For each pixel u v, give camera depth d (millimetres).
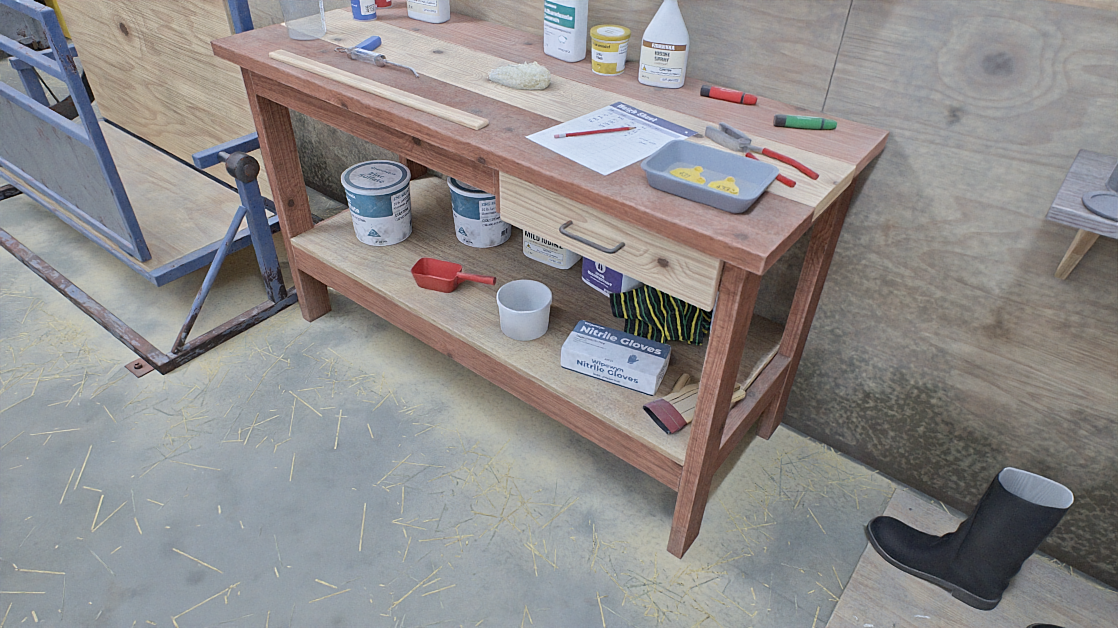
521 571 1678
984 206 1461
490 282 1927
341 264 2072
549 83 1665
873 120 1513
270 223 2402
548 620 1586
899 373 1758
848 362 1833
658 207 1225
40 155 2300
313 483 1862
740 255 1141
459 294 1973
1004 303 1527
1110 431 1522
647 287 1924
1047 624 1558
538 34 1945
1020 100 1338
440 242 2177
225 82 2235
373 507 1808
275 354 2249
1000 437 1678
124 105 2792
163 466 1896
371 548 1717
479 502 1827
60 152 2166
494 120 1493
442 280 1937
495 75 1653
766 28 1559
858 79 1493
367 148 2688
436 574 1667
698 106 1578
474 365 1868
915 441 1823
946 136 1442
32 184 2472
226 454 1932
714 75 1685
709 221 1192
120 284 2516
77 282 2519
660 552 1726
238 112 2274
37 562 1673
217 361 2218
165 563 1676
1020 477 1490
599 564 1697
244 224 2389
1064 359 1508
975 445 1726
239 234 2344
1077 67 1264
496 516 1794
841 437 1961
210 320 2373
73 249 2677
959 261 1543
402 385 2153
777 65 1583
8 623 1560
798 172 1339
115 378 2150
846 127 1505
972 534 1552
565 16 1716
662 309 1875
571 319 1898
